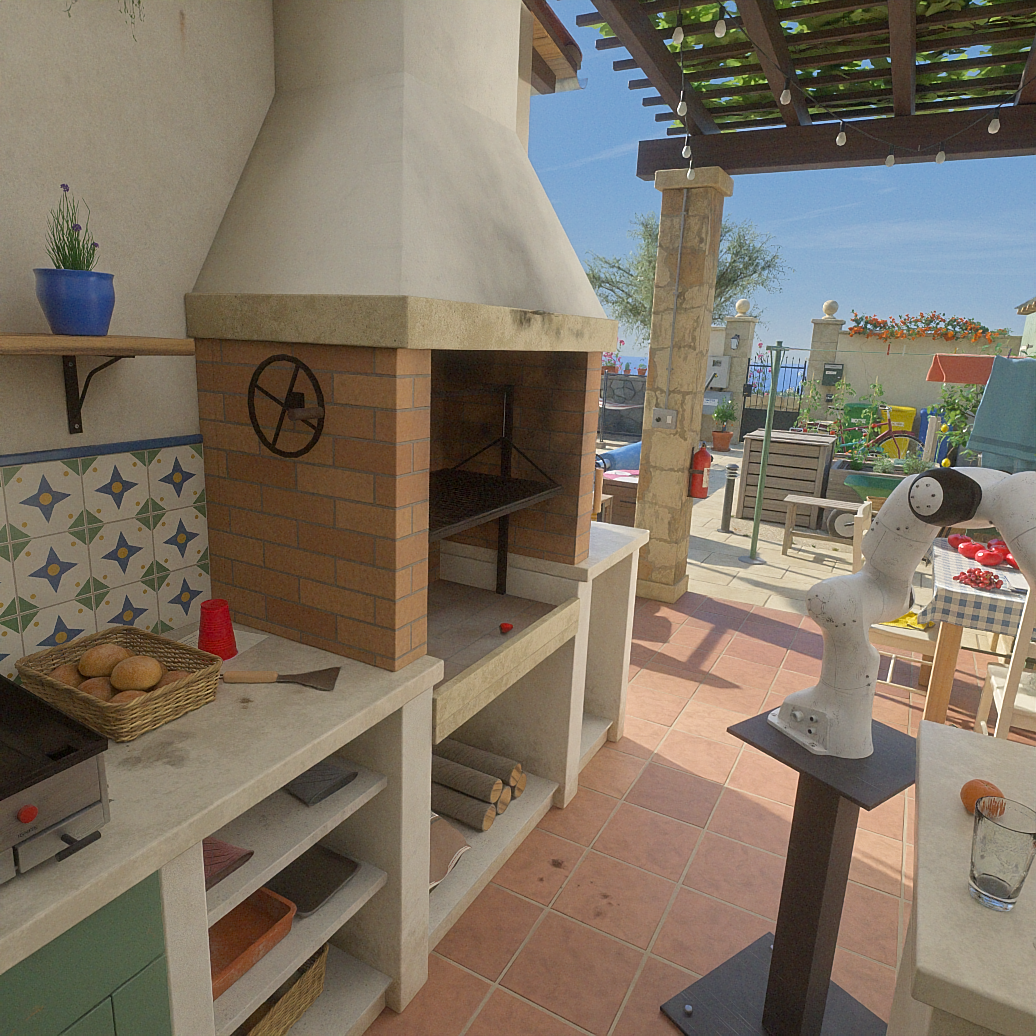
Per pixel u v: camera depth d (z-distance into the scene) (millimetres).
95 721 1298
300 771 1303
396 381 1457
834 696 1551
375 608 1597
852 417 11319
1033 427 4499
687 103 3925
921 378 11266
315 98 1738
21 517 1432
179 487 1734
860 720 1542
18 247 1367
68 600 1539
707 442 12953
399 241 1462
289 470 1647
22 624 1464
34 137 1362
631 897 2229
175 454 1711
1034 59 3108
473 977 1927
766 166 4107
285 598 1732
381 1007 1813
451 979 1918
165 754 1265
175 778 1199
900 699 3587
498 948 2022
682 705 3434
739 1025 1809
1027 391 4467
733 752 3053
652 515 4747
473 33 1834
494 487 2249
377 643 1613
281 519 1689
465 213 1710
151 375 1641
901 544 1397
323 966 1718
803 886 1669
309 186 1639
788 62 3505
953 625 2911
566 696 2535
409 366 1484
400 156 1544
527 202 2025
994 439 4604
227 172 1734
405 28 1614
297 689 1514
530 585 2522
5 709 1115
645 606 4711
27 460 1420
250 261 1641
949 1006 882
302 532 1663
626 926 2118
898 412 10978
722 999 1879
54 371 1457
